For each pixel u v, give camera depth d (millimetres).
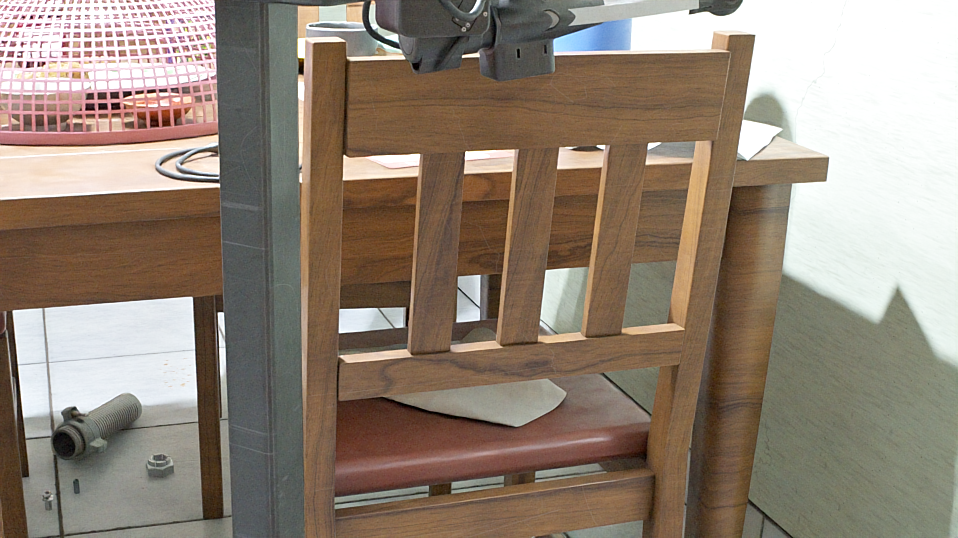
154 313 3109
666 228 1413
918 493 1595
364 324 3058
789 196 1420
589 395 1479
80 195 1168
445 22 931
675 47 2109
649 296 2281
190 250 1266
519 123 1128
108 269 1248
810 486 1833
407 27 921
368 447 1338
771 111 1849
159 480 2268
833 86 1698
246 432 819
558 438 1373
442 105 1098
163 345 2905
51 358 2817
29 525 2102
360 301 2046
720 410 1494
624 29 1696
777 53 1820
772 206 1417
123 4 1401
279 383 805
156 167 1253
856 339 1698
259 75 734
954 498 1529
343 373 1192
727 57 1160
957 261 1491
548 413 1429
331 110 1079
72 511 2151
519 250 1193
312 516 1253
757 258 1435
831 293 1745
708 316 1296
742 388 1492
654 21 2171
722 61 1161
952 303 1505
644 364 1295
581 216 1377
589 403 1457
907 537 1623
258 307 783
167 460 2283
